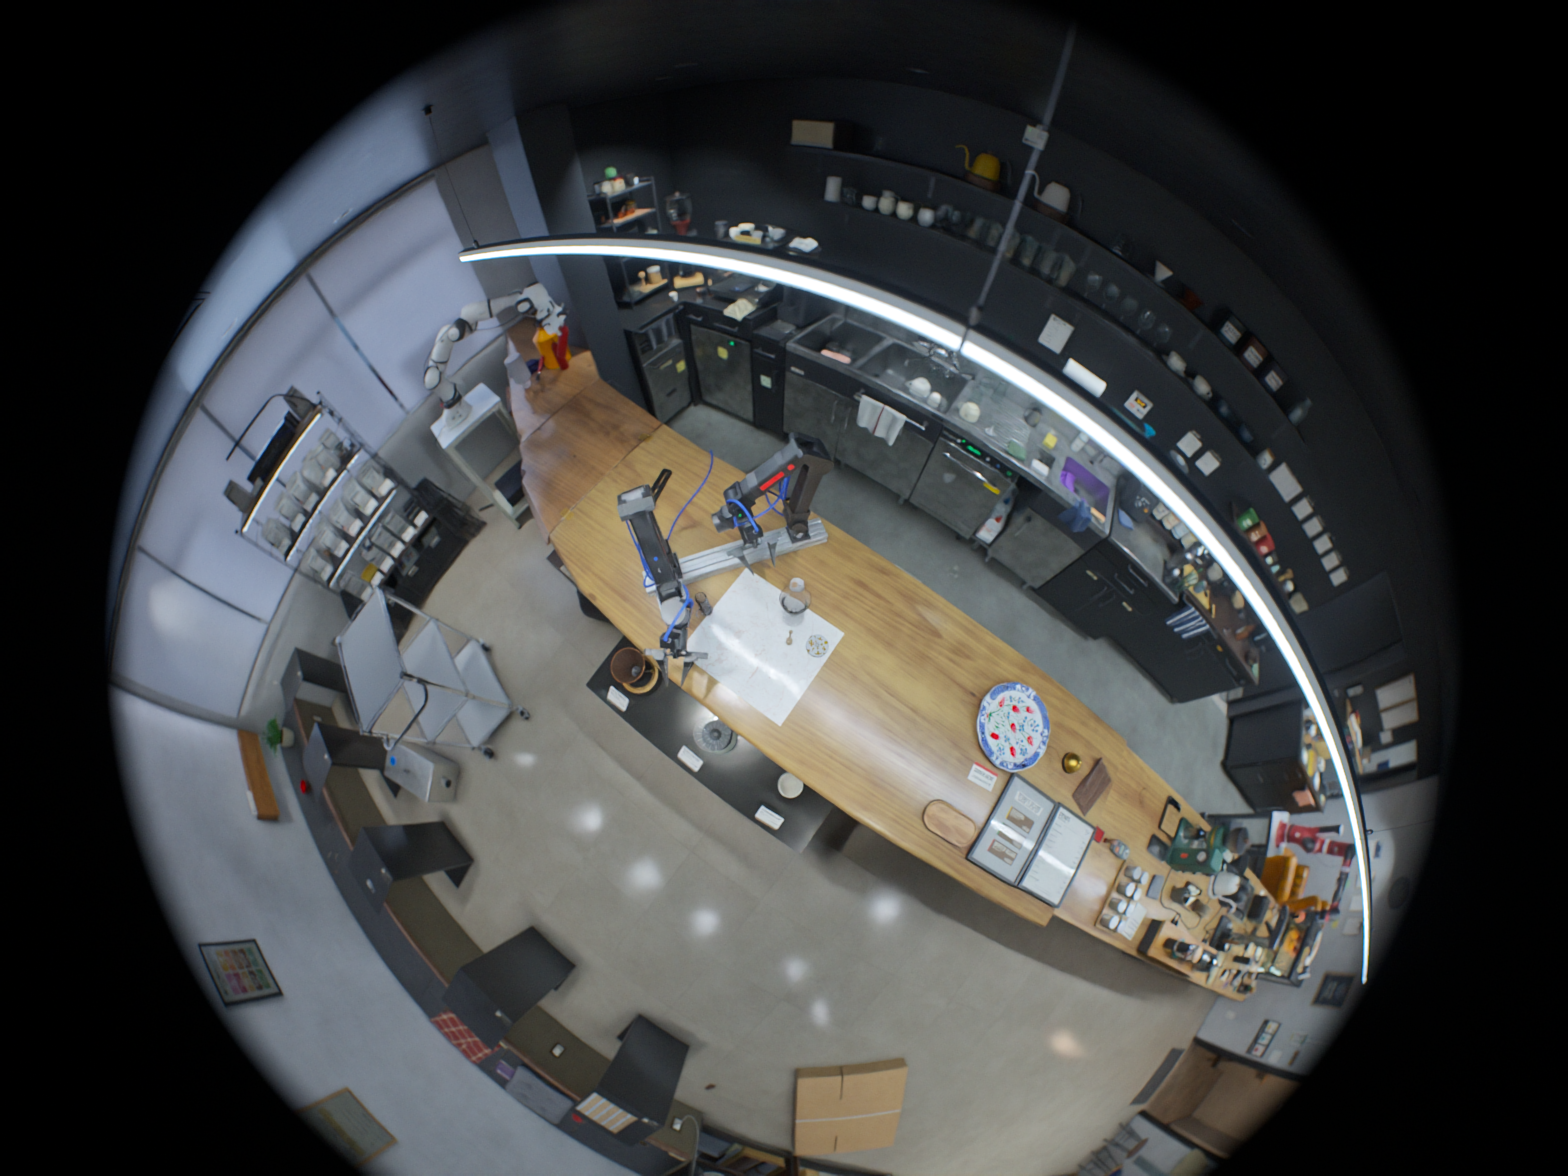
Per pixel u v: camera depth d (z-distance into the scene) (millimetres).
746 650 1226
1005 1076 1342
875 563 1332
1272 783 1481
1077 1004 1498
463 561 2347
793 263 285
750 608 1268
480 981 1018
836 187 1154
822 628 1255
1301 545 898
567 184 833
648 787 1966
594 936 1682
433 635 1630
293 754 1366
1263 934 765
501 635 2189
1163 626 1791
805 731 1158
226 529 612
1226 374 793
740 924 1758
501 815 1855
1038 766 1132
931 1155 1083
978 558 2442
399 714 1982
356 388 1137
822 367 1896
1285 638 197
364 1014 614
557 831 1858
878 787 1112
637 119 880
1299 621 1460
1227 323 572
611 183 1091
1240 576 219
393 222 583
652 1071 1142
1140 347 980
